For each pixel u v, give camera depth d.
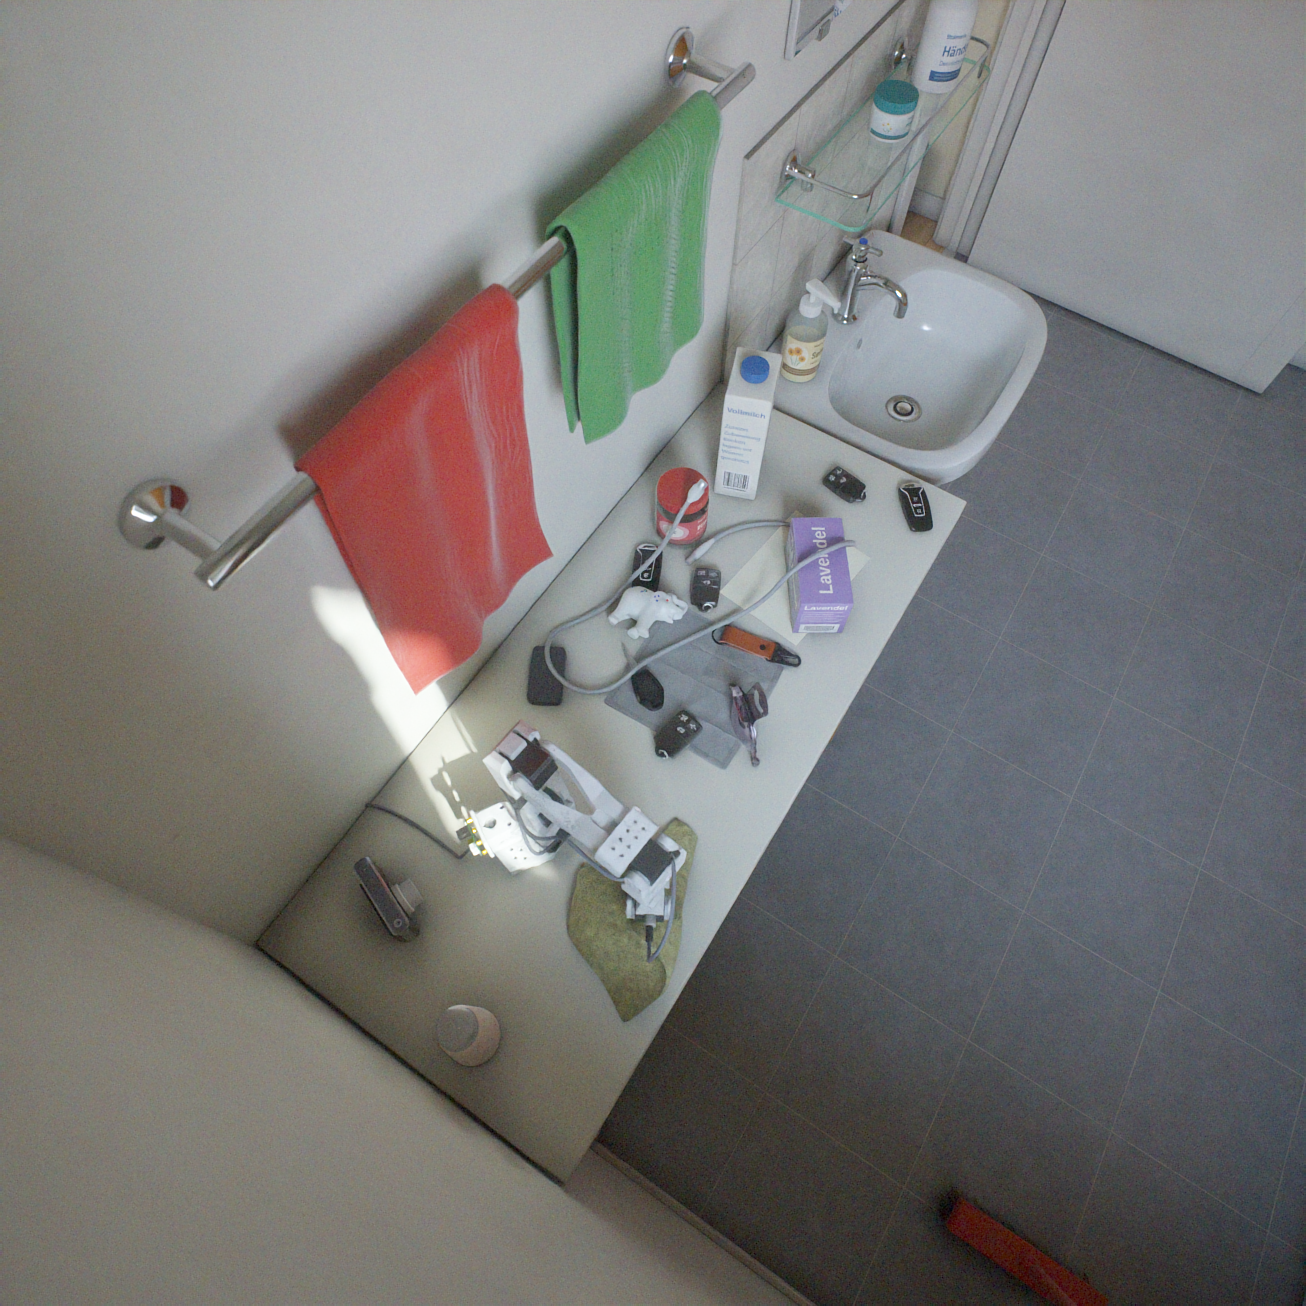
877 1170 1.629
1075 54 2.230
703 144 0.757
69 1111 0.268
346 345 0.631
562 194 0.767
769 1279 1.481
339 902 0.972
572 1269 0.546
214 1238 0.256
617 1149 1.639
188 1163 0.293
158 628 0.607
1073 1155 1.645
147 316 0.485
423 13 0.544
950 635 2.181
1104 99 2.266
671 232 0.784
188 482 0.568
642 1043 0.909
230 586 0.650
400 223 0.617
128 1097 0.310
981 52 2.499
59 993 0.363
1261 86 2.058
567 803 0.923
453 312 0.718
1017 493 2.398
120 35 0.404
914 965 1.806
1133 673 2.139
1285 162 2.139
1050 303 2.766
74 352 0.459
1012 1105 1.684
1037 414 2.539
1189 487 2.420
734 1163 1.631
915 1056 1.723
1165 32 2.089
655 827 0.767
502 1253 0.466
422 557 0.707
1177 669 2.146
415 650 0.788
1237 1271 1.562
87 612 0.548
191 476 0.567
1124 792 1.992
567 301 0.761
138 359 0.493
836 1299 1.533
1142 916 1.860
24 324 0.430
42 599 0.516
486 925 0.964
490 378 0.673
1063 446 2.482
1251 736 2.064
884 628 1.152
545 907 0.974
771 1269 1.553
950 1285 1.546
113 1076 0.319
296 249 0.550
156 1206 0.249
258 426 0.596
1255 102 2.087
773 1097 1.685
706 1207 1.597
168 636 0.620
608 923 0.923
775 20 0.943
